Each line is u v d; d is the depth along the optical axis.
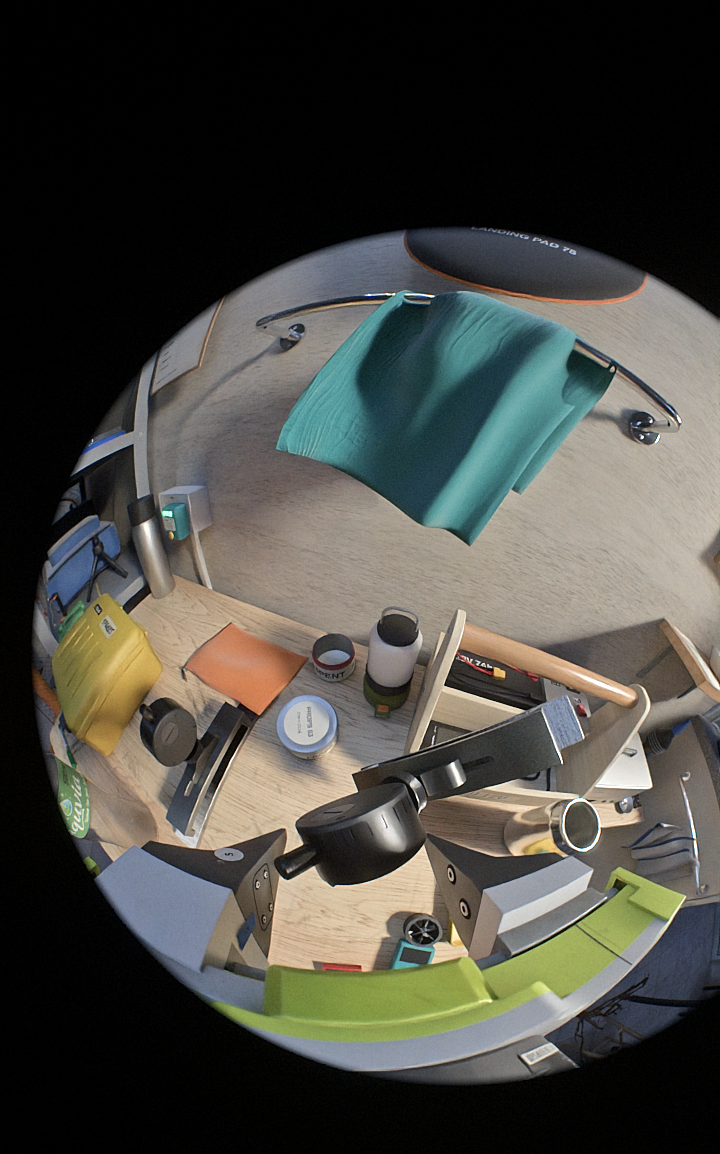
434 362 0.086
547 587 0.307
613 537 0.240
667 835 0.341
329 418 0.114
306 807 0.214
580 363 0.081
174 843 0.093
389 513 0.261
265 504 0.246
